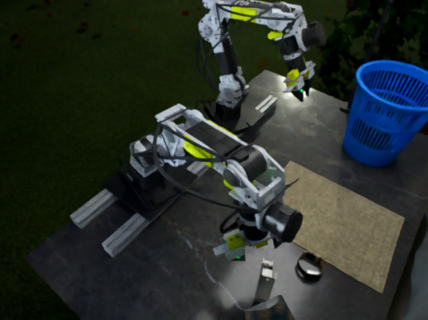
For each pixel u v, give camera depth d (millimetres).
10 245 1740
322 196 1095
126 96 2710
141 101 2669
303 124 1364
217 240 971
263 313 779
